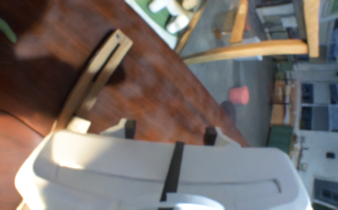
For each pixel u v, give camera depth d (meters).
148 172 0.095
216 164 0.107
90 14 0.264
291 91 5.009
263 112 4.466
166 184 0.074
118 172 0.092
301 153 4.065
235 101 2.802
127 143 0.117
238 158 0.114
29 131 0.198
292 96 5.397
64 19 0.227
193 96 0.483
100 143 0.113
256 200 0.078
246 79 3.440
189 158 0.111
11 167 0.174
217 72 2.572
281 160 0.112
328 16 3.271
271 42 0.330
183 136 0.459
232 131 0.669
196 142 0.501
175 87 0.432
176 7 0.564
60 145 0.101
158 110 0.396
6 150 0.170
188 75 0.466
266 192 0.086
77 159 0.094
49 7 0.201
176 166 0.091
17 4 0.172
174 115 0.433
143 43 0.358
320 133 3.993
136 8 0.447
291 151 4.321
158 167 0.100
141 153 0.110
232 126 0.667
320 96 4.562
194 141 0.494
